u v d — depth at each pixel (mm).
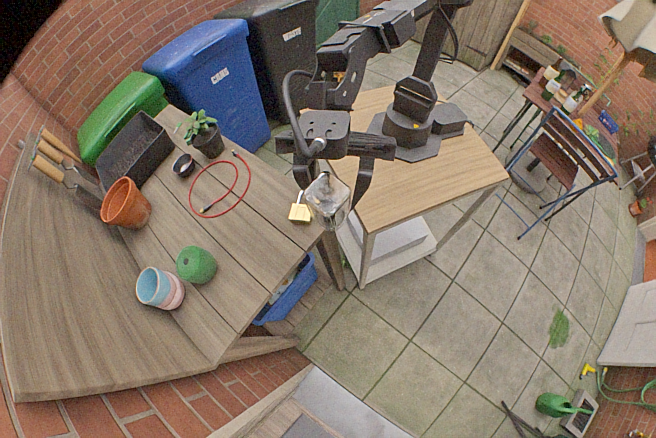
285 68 1094
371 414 1207
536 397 1215
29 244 130
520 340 1290
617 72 404
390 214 559
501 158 1549
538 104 800
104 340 218
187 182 533
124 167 551
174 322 449
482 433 1179
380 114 614
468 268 1372
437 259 1380
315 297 1074
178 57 552
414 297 1336
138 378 233
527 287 1355
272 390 626
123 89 521
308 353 1270
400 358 1271
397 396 1230
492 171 593
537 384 1232
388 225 560
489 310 1327
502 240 1412
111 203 428
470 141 613
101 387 164
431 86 429
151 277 414
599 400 1141
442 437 1180
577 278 1373
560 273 1377
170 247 497
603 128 828
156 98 616
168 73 572
